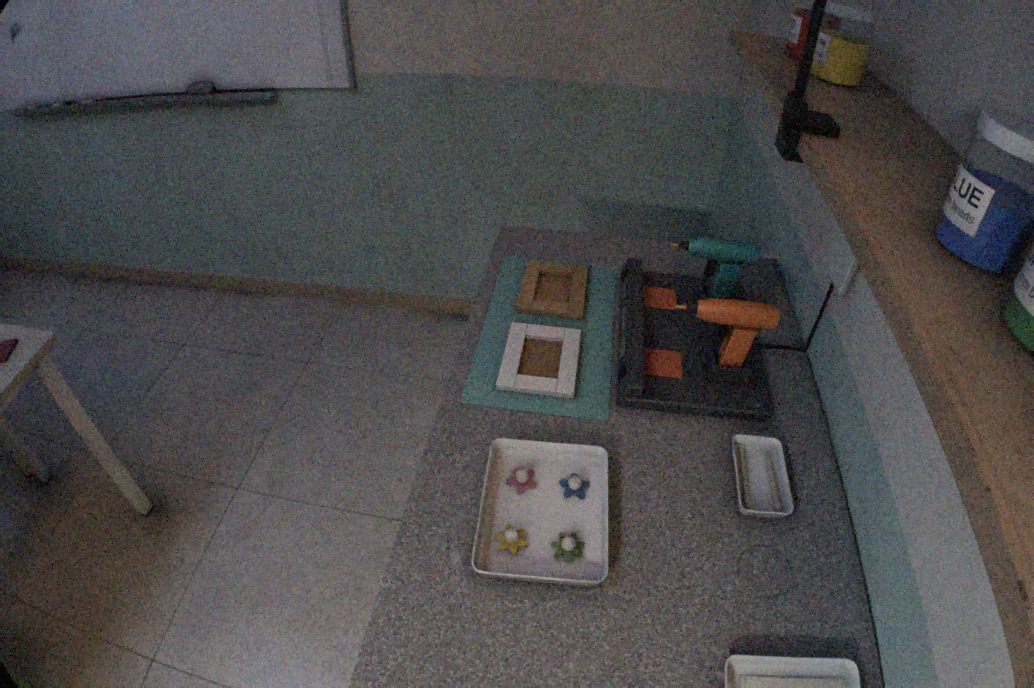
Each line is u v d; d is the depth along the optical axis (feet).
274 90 6.149
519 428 2.757
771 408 2.869
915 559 1.833
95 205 7.649
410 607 2.082
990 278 1.163
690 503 2.451
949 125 1.861
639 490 2.502
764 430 2.760
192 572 5.019
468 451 2.649
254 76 6.045
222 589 4.921
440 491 2.482
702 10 5.053
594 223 6.799
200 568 5.059
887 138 1.787
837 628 1.996
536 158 6.360
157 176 7.173
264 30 5.671
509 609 2.090
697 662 1.930
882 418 2.258
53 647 4.219
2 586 4.561
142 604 4.707
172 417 6.464
